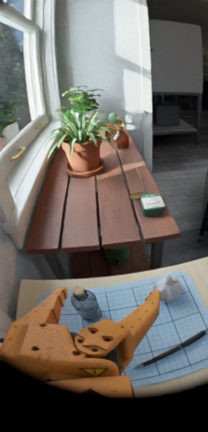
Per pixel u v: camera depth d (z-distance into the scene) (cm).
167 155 259.1
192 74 233.7
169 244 134.2
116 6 94.7
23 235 45.9
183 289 32.6
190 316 27.3
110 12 97.0
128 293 32.9
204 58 693.7
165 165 235.3
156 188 61.1
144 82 126.6
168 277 30.4
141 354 21.8
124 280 35.8
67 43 105.4
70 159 67.1
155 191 59.8
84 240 44.2
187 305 29.4
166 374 17.7
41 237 44.8
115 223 48.8
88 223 49.1
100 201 56.8
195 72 232.4
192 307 28.8
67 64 113.5
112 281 35.6
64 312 28.9
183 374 17.2
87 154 65.0
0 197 36.4
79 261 92.4
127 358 8.6
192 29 197.9
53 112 114.6
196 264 37.6
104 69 119.6
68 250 42.7
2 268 33.1
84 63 115.2
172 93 247.9
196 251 126.1
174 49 213.9
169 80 236.6
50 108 113.0
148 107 136.4
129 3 94.2
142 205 50.9
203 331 23.3
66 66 114.1
